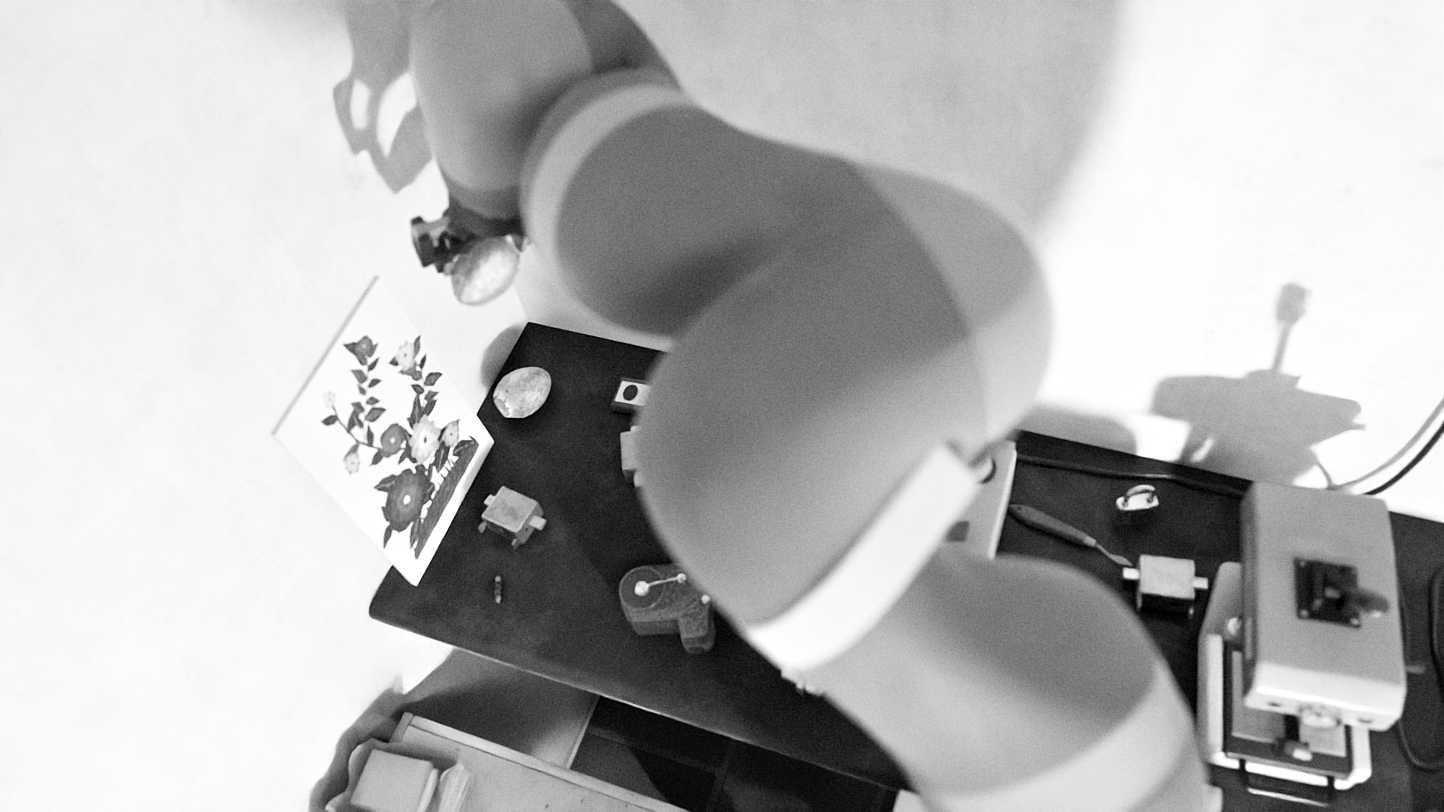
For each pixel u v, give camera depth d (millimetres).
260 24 927
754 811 1870
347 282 1106
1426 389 1015
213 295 942
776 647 501
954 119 958
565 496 1310
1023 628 494
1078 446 1259
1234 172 901
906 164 1018
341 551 1193
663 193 583
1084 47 858
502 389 1345
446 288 1275
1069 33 853
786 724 1122
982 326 482
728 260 582
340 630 1222
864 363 467
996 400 493
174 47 851
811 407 464
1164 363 1109
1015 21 861
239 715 1091
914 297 479
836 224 522
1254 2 783
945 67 918
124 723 951
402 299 1199
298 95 987
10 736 844
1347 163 859
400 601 1259
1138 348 1105
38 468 817
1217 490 1201
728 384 469
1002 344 487
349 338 1113
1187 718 530
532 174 639
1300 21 782
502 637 1217
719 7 950
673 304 608
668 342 1394
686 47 998
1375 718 907
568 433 1361
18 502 807
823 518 469
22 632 834
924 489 481
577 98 638
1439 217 868
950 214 519
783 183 564
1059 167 959
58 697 879
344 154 1061
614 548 1262
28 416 800
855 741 1104
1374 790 1018
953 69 917
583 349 1433
